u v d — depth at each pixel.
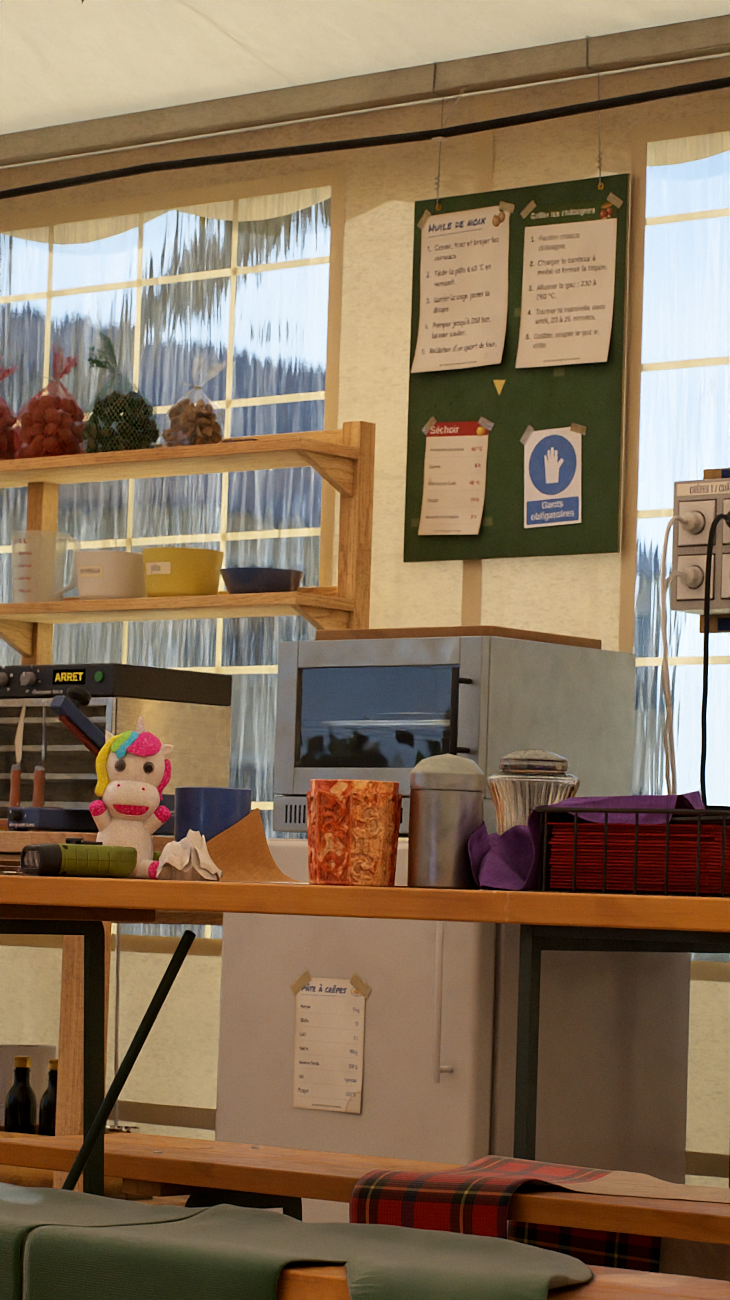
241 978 5.821
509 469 6.466
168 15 6.693
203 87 6.960
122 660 7.108
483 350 6.515
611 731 5.908
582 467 6.357
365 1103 5.628
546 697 5.774
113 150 7.267
